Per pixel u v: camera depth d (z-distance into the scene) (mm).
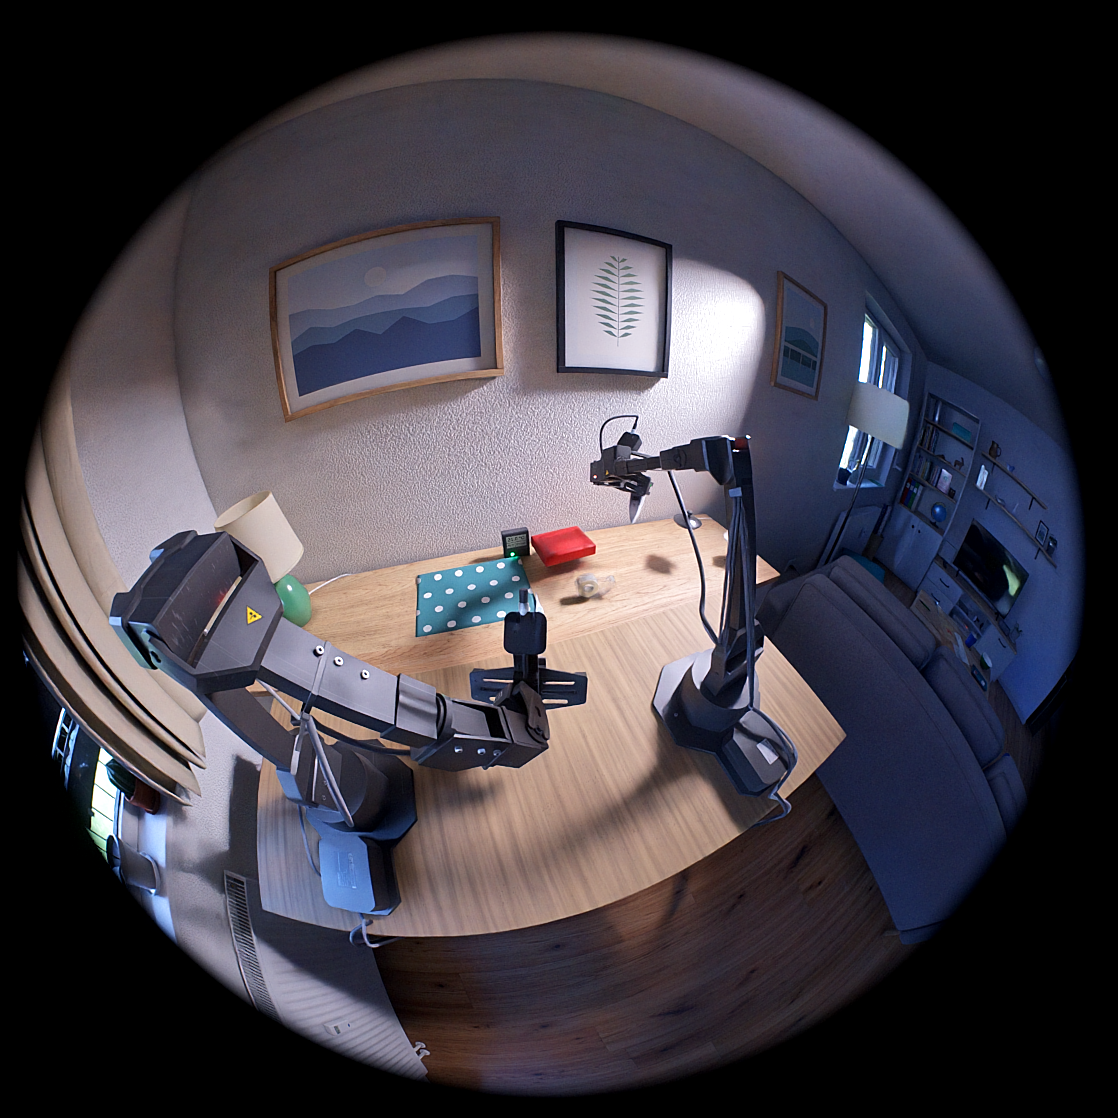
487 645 649
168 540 100
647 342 701
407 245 396
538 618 335
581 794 369
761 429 995
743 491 333
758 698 460
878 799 433
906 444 1530
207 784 281
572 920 575
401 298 480
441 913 207
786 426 1019
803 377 873
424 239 399
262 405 493
